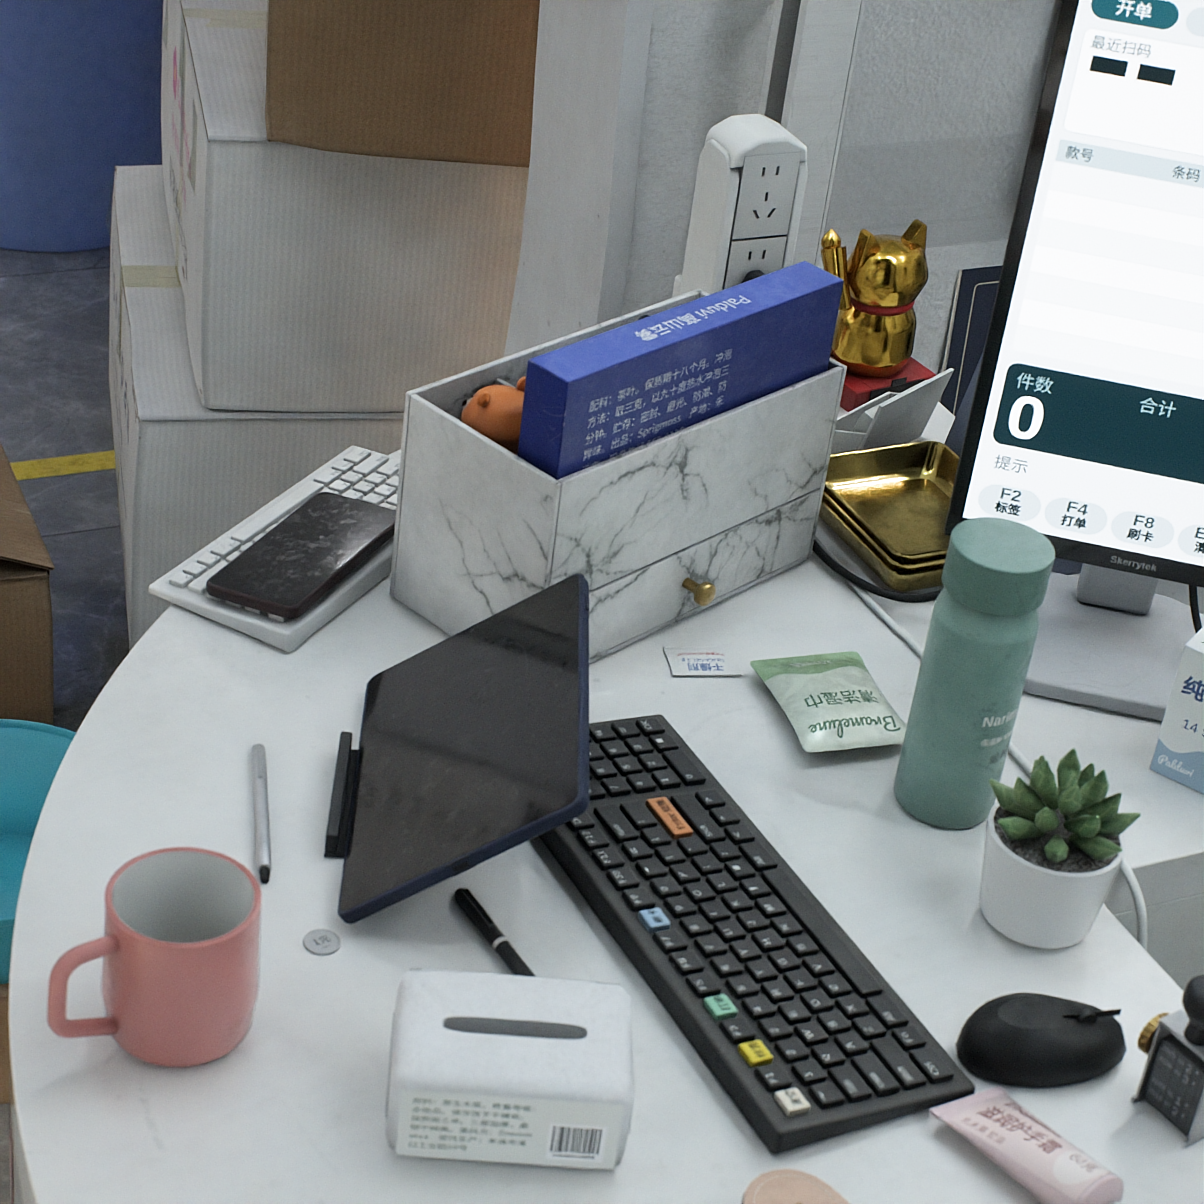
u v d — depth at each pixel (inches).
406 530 69.34
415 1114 51.95
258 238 103.33
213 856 54.81
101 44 159.74
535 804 57.48
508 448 67.01
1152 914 65.79
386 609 70.48
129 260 118.97
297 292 105.01
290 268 104.35
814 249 87.91
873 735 67.07
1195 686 66.15
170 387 109.15
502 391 67.21
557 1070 52.20
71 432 146.65
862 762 66.85
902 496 77.68
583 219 90.36
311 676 67.32
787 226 77.76
